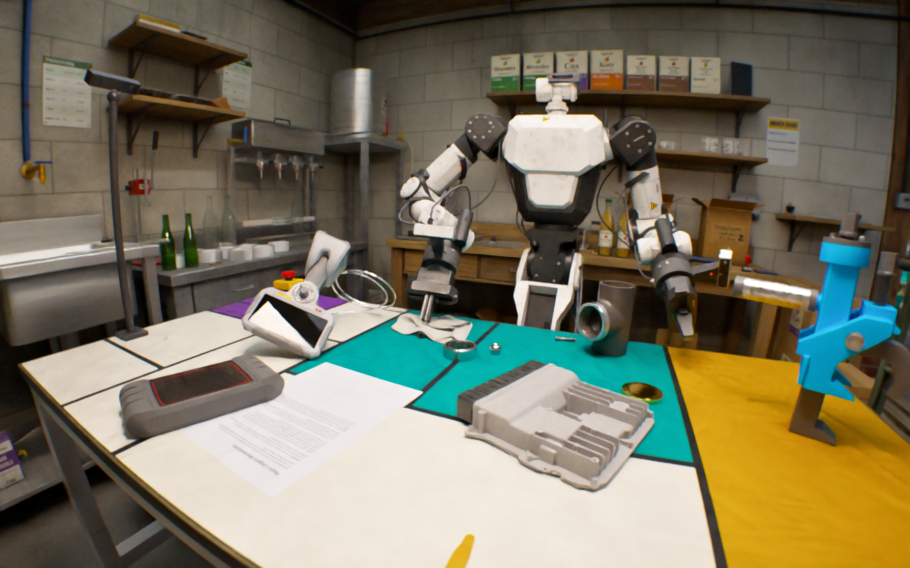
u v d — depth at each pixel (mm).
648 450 452
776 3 1726
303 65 2507
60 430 614
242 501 350
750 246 2119
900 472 337
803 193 1915
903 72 1488
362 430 499
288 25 2301
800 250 1984
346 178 3168
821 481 351
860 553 247
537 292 1109
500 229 2760
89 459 1088
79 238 1400
